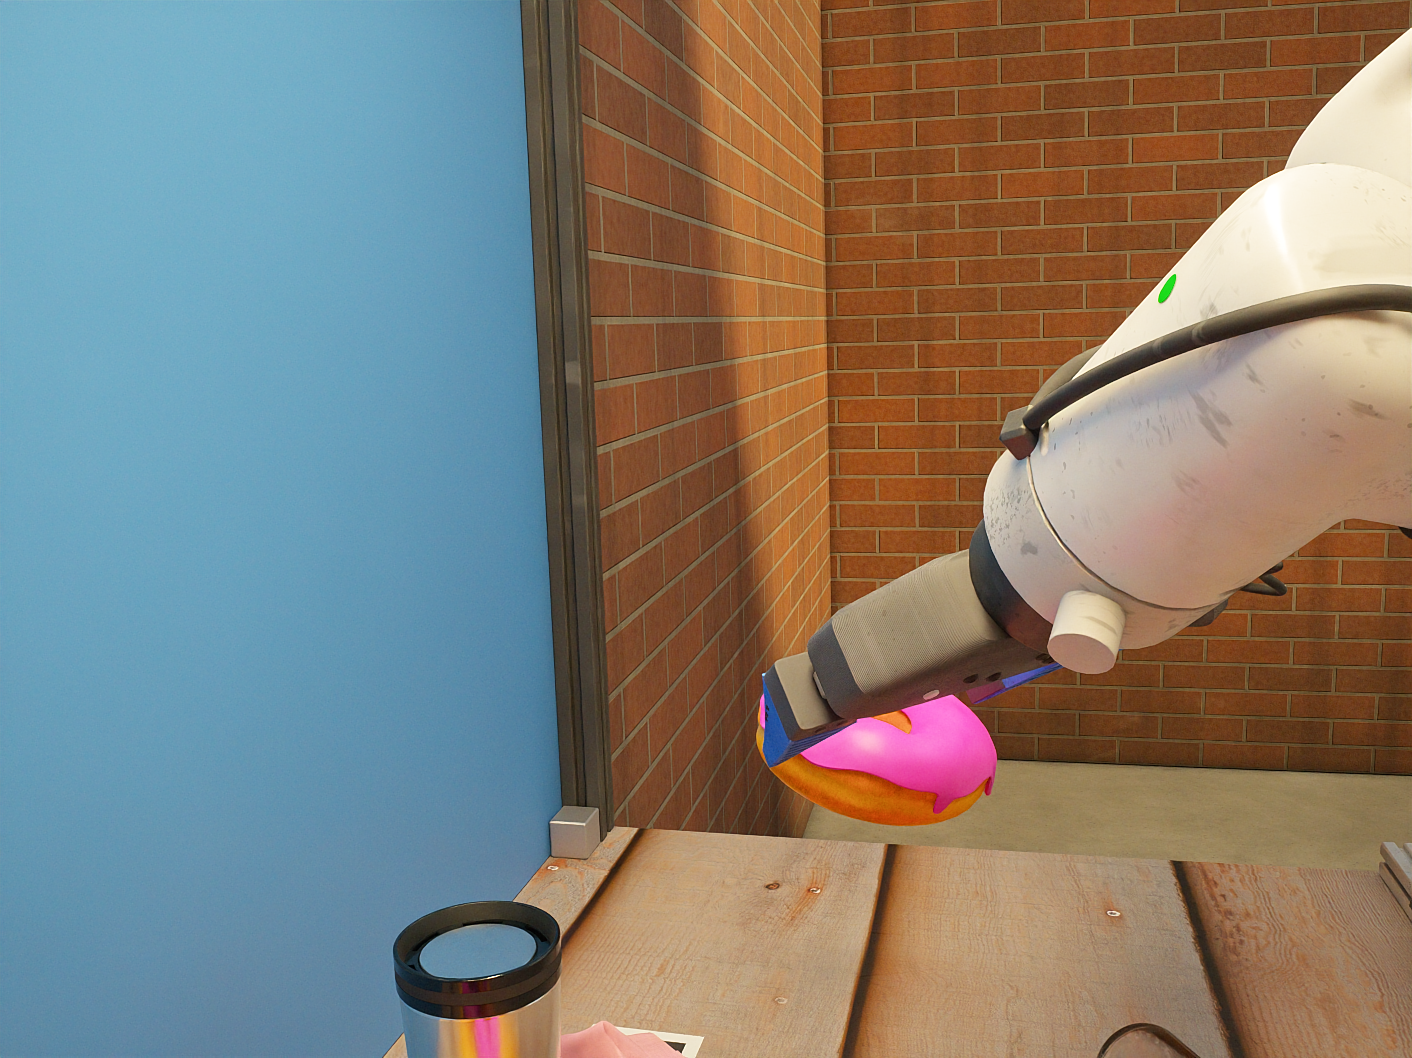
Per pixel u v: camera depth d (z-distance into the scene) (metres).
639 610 1.619
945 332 3.413
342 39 0.775
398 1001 0.857
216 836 0.654
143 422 0.596
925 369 3.441
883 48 3.326
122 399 0.581
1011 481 0.358
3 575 0.510
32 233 0.524
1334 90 3.096
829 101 3.380
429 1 0.894
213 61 0.646
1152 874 1.070
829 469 3.548
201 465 0.641
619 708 1.533
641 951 0.970
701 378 1.963
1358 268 0.262
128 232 0.584
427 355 0.898
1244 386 0.273
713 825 2.066
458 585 0.953
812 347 3.205
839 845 1.155
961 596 0.393
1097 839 3.008
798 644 2.990
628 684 1.571
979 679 0.422
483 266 0.995
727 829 2.179
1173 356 0.282
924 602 0.395
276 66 0.704
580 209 1.108
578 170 1.102
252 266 0.683
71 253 0.547
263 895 0.697
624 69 1.538
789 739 0.427
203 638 0.643
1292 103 3.123
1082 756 3.520
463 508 0.961
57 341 0.539
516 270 1.064
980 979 0.911
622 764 1.546
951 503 3.486
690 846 1.165
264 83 0.692
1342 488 0.282
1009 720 3.550
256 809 0.690
